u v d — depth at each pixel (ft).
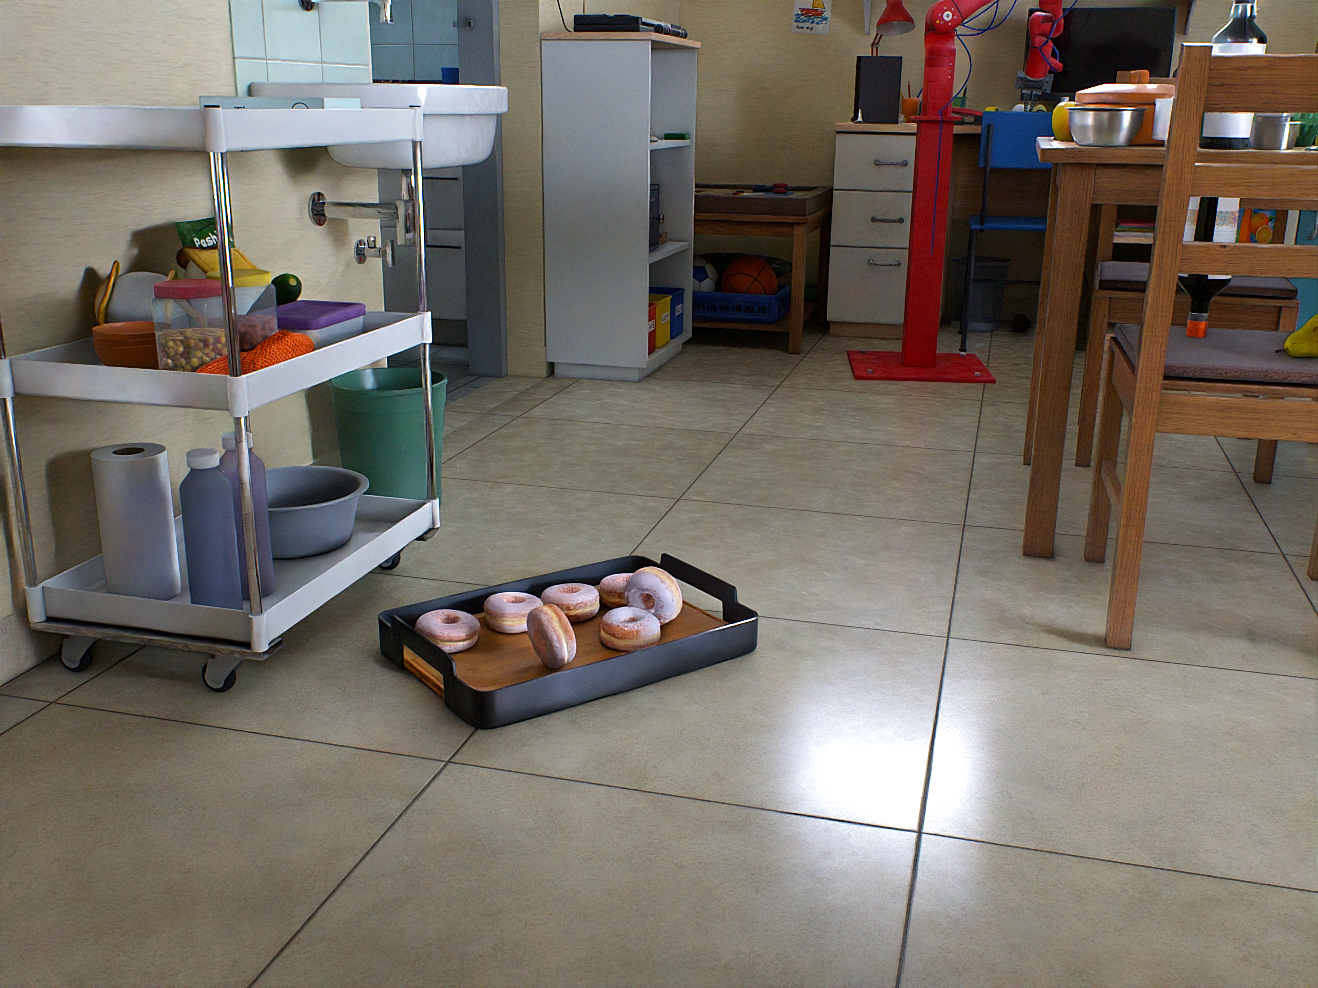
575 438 10.641
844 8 16.129
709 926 4.364
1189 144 5.843
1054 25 13.049
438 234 14.036
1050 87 13.724
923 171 12.913
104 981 4.053
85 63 6.248
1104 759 5.517
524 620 6.555
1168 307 6.158
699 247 17.480
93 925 4.326
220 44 7.276
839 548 8.092
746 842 4.862
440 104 7.458
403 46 15.154
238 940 4.259
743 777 5.330
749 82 16.687
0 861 4.679
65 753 5.451
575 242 12.481
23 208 5.942
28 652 6.209
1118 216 15.992
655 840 4.867
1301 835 4.959
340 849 4.782
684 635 6.600
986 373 13.230
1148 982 4.113
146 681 6.130
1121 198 7.292
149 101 6.730
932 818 5.043
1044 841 4.895
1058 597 7.332
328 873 4.633
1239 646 6.696
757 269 14.638
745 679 6.236
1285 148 7.111
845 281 15.099
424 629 6.299
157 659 6.370
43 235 6.080
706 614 6.860
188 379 5.548
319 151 8.406
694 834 4.911
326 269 8.627
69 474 6.398
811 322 16.434
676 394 12.290
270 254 7.958
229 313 5.346
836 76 16.386
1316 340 6.413
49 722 5.718
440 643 6.280
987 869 4.711
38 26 5.931
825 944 4.278
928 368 13.443
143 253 6.793
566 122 12.166
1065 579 7.612
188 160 7.090
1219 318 9.418
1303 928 4.395
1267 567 7.857
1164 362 6.259
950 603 7.222
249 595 5.735
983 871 4.698
